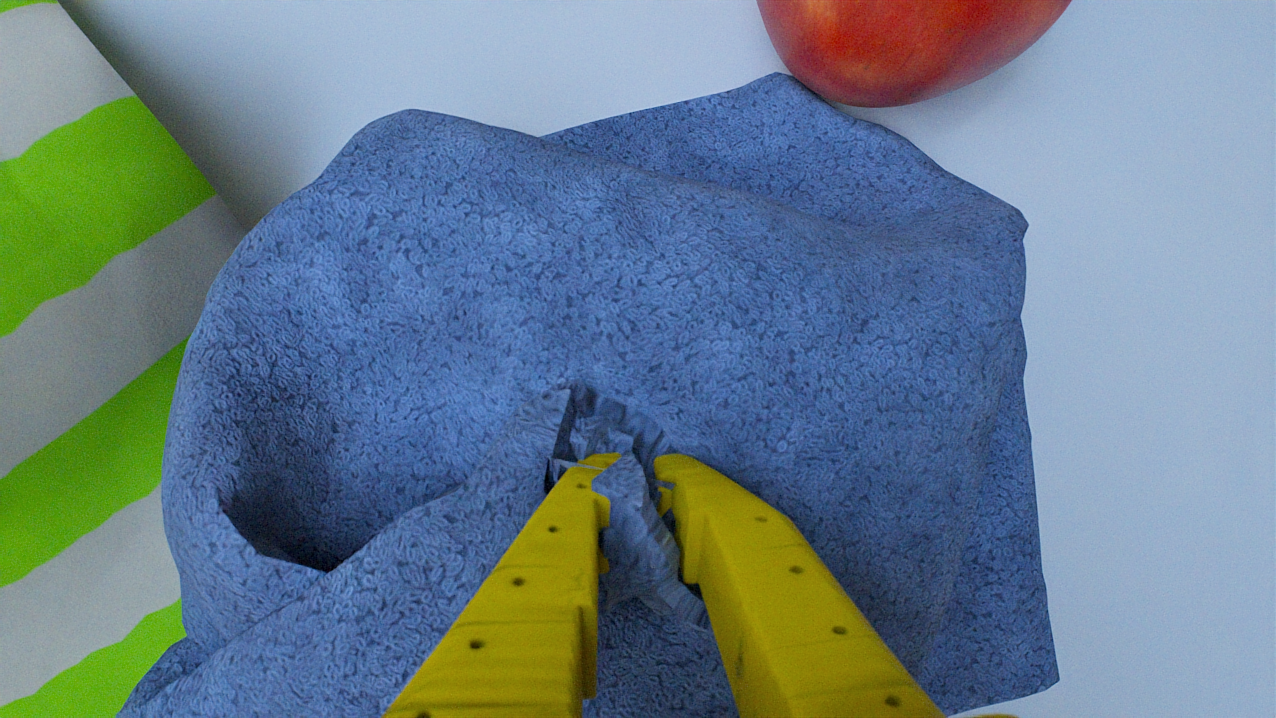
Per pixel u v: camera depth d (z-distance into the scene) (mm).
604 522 102
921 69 149
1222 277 188
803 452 120
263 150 173
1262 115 196
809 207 174
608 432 112
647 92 183
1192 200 191
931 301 128
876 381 122
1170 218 189
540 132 179
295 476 122
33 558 145
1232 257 189
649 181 131
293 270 123
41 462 138
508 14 183
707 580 100
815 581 87
